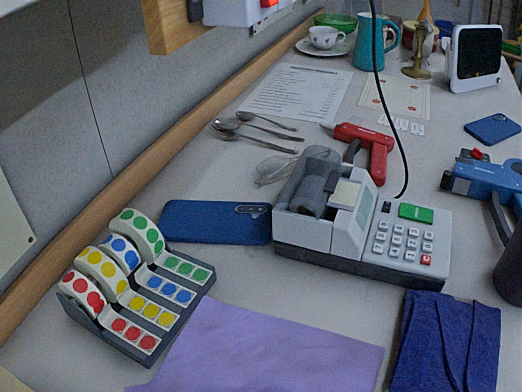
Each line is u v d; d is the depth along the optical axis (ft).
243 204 1.926
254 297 1.539
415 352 1.182
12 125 1.309
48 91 1.439
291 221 1.515
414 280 1.440
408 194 1.958
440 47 3.822
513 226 1.704
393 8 8.125
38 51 1.325
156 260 1.577
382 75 3.155
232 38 2.771
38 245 1.572
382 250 1.475
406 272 1.442
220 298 1.543
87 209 1.758
